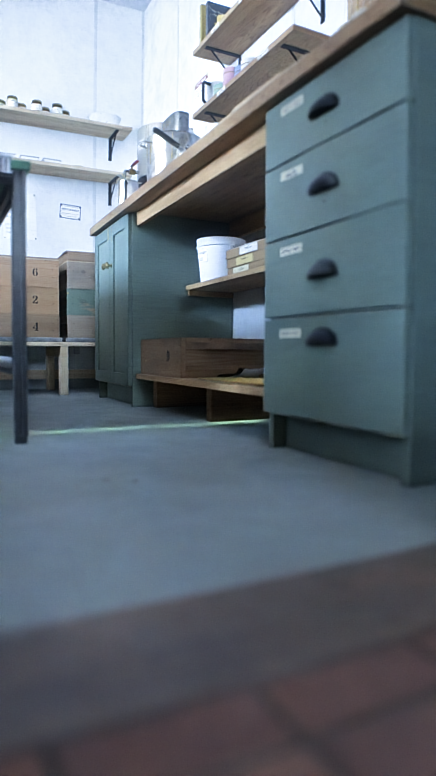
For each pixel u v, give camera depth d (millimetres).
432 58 986
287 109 1303
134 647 460
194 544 714
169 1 3333
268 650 457
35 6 3429
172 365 2131
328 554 679
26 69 3434
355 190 1100
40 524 789
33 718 364
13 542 711
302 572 623
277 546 707
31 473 1120
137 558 663
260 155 1719
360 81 1074
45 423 1904
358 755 331
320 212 1203
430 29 981
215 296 2612
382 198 1033
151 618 512
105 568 630
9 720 361
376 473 1141
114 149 3720
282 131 1326
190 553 681
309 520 819
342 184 1135
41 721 361
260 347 2202
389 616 516
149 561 653
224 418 1997
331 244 1173
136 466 1200
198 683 409
